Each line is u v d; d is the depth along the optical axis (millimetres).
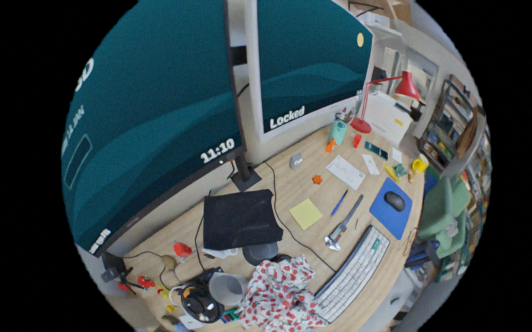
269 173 497
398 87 339
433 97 1140
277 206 414
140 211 141
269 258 303
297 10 107
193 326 117
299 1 92
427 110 1449
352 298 195
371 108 695
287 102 238
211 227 353
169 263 233
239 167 404
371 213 376
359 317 152
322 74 245
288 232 360
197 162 187
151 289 168
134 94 70
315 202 420
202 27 73
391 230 322
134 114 82
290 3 92
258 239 324
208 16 65
